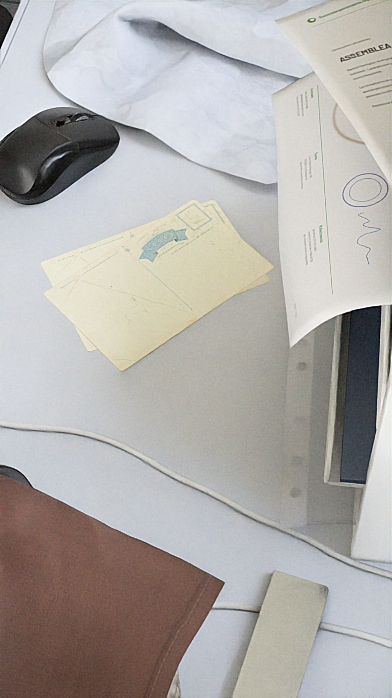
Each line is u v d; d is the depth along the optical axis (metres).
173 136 0.889
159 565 0.538
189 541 0.698
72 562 0.545
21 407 0.756
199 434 0.743
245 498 0.715
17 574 0.543
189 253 0.832
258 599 0.676
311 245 0.660
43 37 0.975
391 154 0.593
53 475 0.726
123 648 0.524
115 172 0.881
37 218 0.854
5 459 0.733
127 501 0.714
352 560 0.685
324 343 0.784
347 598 0.675
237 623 0.667
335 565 0.688
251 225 0.848
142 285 0.815
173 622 0.521
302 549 0.694
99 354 0.780
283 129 0.741
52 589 0.544
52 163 0.841
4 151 0.847
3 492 0.553
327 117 0.714
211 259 0.829
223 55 0.944
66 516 0.549
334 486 0.719
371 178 0.667
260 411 0.753
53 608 0.541
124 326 0.794
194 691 0.644
